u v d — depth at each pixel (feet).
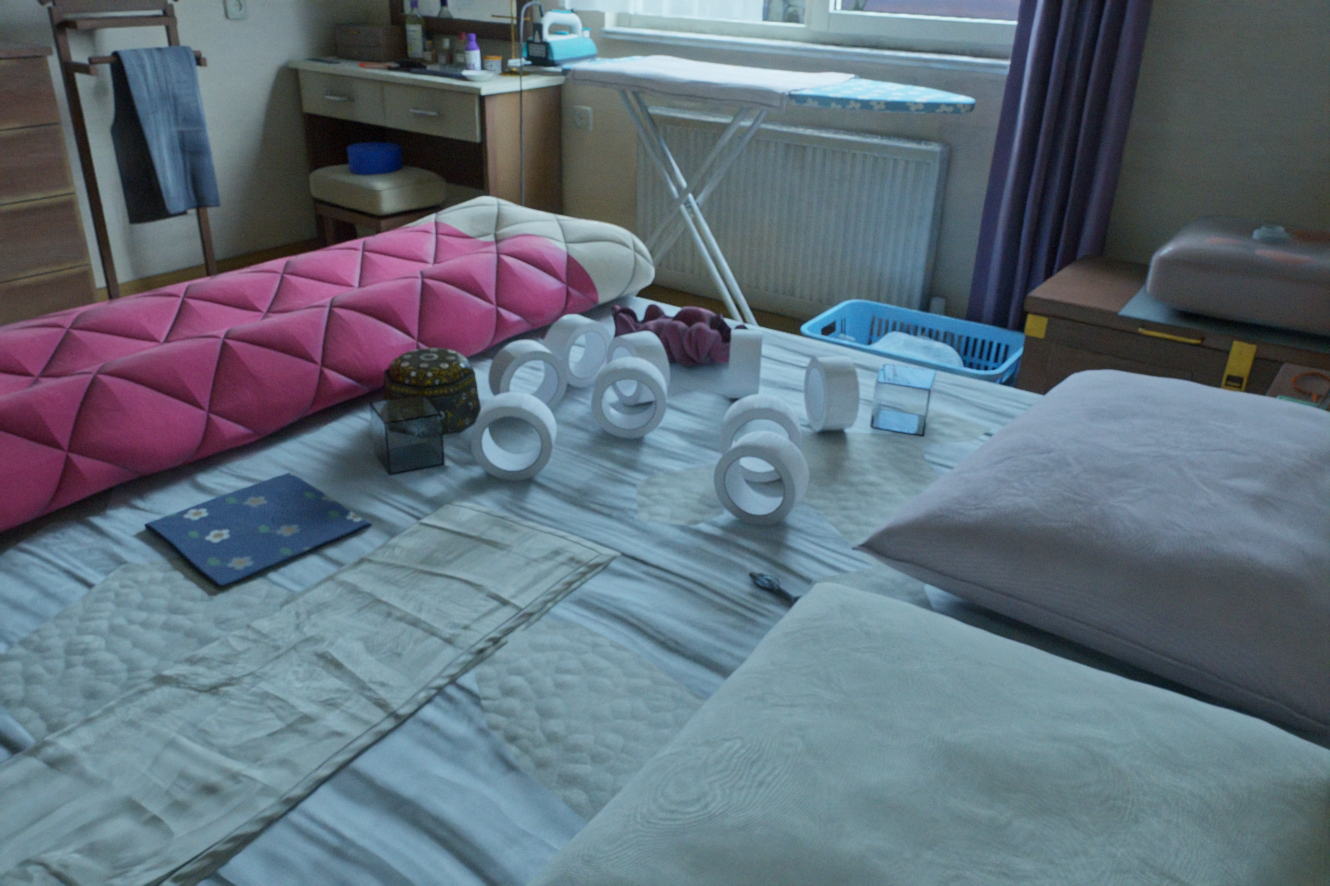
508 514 4.378
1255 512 3.611
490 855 2.787
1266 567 3.333
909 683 2.729
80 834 2.815
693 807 2.337
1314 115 8.525
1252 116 8.767
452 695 3.360
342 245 7.001
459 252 6.861
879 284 10.843
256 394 4.910
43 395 4.353
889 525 3.812
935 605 3.877
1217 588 3.298
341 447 4.931
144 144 11.061
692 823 2.286
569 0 11.585
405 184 12.315
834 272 11.096
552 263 6.474
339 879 2.709
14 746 3.118
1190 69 8.909
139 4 11.149
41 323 5.251
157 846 2.778
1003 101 9.441
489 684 3.411
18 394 4.335
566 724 3.237
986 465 4.008
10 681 3.375
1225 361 7.541
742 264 11.730
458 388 5.042
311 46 13.668
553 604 3.815
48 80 9.845
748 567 4.078
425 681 3.399
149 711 3.251
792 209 11.133
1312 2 8.296
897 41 10.470
